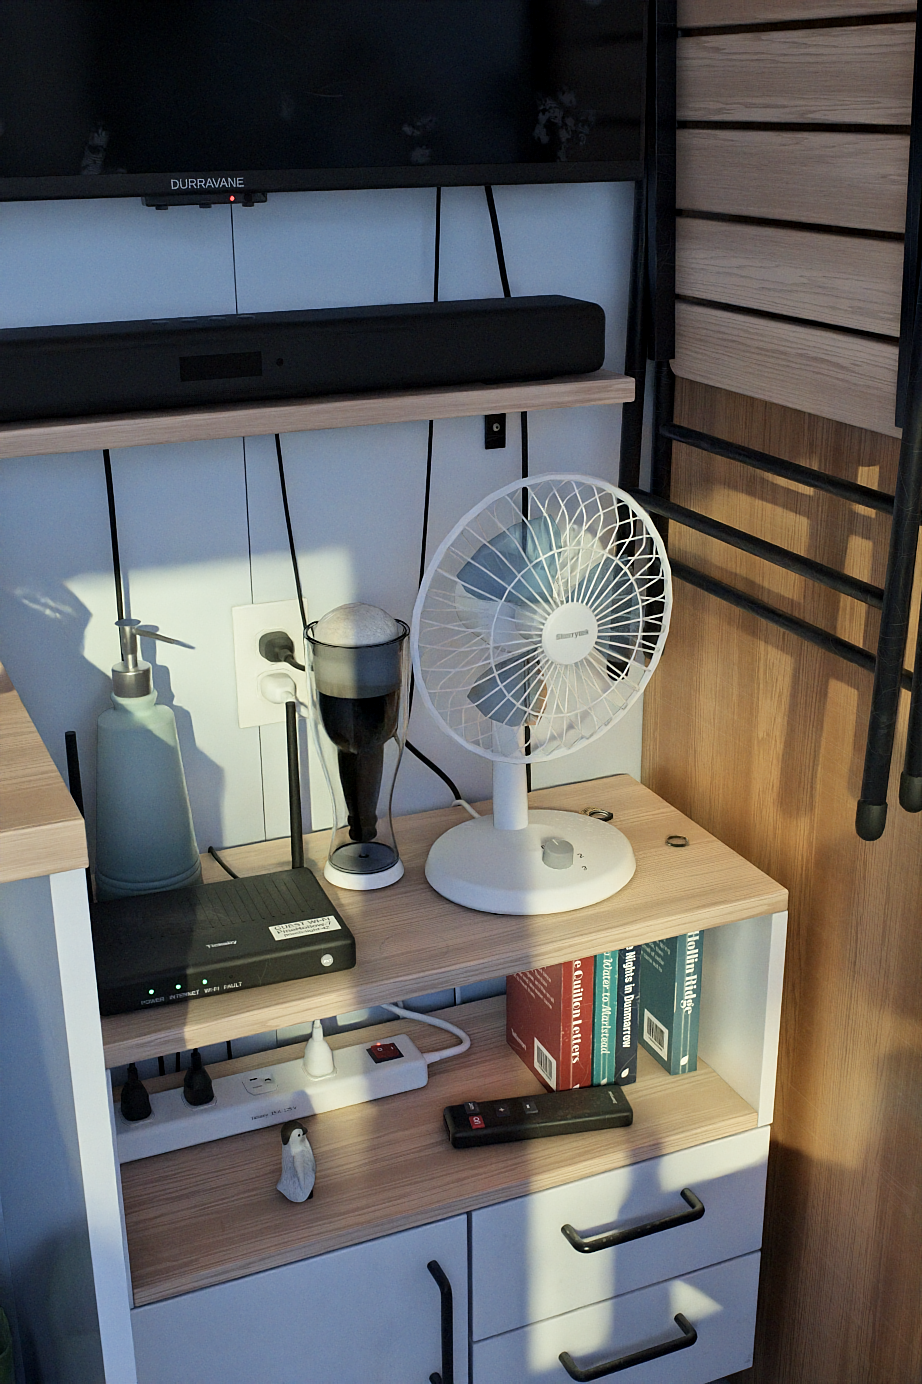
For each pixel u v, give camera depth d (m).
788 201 1.202
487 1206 1.351
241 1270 1.265
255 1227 1.299
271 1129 1.424
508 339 1.265
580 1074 1.450
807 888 1.399
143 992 1.186
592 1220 1.401
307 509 1.415
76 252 1.268
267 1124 1.422
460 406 1.257
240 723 1.449
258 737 1.467
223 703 1.442
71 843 0.785
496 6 1.185
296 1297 1.297
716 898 1.357
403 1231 1.322
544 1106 1.420
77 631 1.367
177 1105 1.408
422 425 1.434
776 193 1.214
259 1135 1.415
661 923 1.324
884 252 1.112
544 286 1.438
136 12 1.087
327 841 1.468
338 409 1.217
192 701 1.430
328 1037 1.563
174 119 1.119
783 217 1.212
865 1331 1.416
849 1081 1.383
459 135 1.205
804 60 1.153
